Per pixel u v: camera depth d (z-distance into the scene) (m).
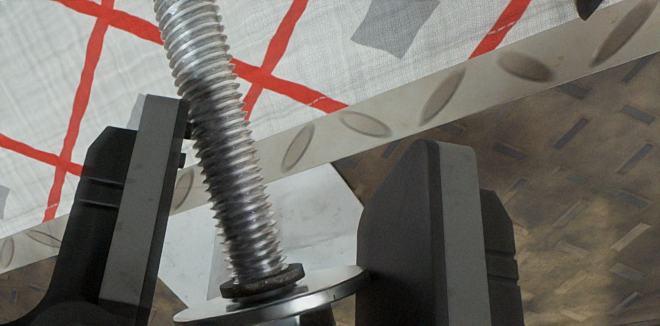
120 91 0.260
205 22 0.083
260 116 0.252
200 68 0.084
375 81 0.231
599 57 0.210
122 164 0.080
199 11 0.082
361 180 1.095
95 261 0.073
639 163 0.961
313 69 0.233
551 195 1.029
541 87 0.220
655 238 1.034
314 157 0.260
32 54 0.258
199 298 1.363
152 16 0.236
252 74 0.241
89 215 0.076
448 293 0.067
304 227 1.173
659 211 1.003
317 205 1.135
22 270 1.457
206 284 1.331
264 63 0.237
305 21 0.223
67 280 0.072
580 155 0.975
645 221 1.019
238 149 0.086
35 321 0.064
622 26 0.202
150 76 0.252
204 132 0.086
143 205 0.072
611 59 0.209
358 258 0.094
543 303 1.172
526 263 1.124
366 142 0.250
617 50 0.207
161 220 0.071
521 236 1.091
